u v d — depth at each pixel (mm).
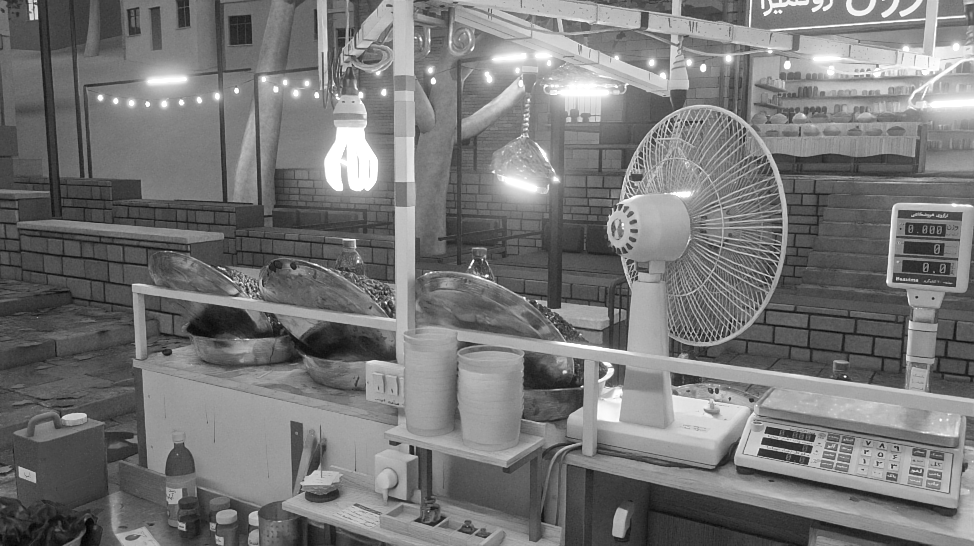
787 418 1492
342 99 2283
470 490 1689
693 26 1779
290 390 1957
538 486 1514
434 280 1640
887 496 1362
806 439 1446
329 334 1964
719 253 1435
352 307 1820
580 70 2756
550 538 1531
